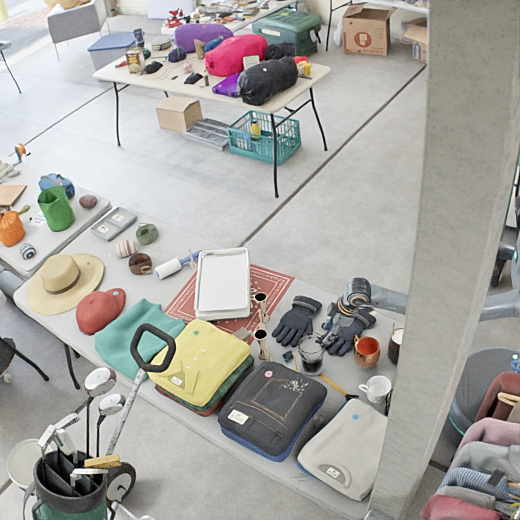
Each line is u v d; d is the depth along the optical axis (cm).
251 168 411.2
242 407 168.9
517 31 37.3
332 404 178.2
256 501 227.9
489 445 139.0
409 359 75.2
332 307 161.3
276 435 159.9
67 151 470.0
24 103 575.2
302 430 172.5
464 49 41.9
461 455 147.9
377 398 173.2
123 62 411.7
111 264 240.5
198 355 185.2
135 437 258.2
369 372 185.5
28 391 283.6
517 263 170.2
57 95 572.6
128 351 200.3
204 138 441.5
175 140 455.4
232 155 427.3
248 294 210.2
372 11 540.6
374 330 198.3
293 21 527.6
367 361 180.9
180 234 249.6
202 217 375.4
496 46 39.6
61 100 559.4
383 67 523.7
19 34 831.6
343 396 179.9
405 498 106.3
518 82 41.5
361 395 179.2
